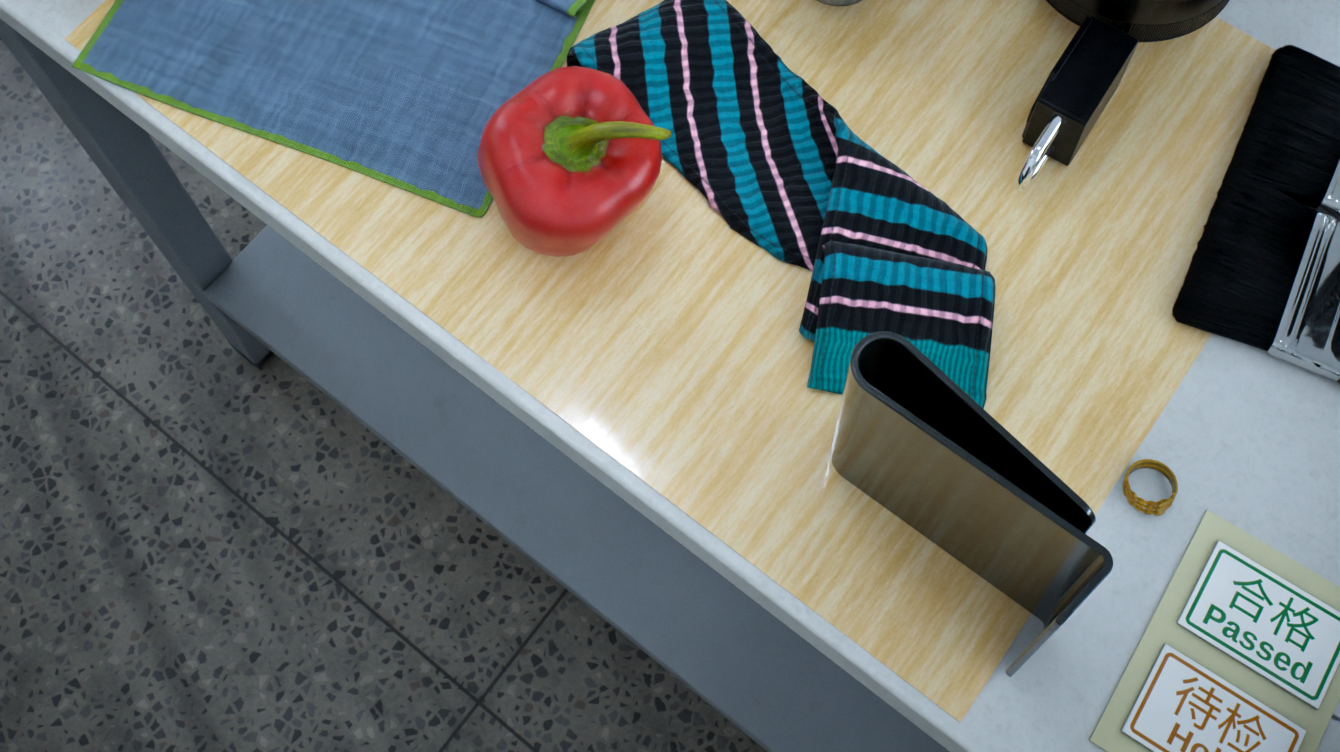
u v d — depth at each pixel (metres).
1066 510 0.570
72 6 0.819
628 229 0.744
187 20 0.809
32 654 1.426
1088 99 0.714
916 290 0.697
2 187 1.656
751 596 0.682
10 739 1.392
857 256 0.702
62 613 1.442
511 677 1.398
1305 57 0.758
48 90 1.080
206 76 0.793
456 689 1.395
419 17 0.804
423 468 1.288
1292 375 0.697
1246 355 0.702
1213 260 0.711
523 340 0.719
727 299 0.725
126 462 1.508
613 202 0.684
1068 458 0.683
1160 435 0.686
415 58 0.792
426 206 0.754
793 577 0.664
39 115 1.696
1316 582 0.653
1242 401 0.692
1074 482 0.677
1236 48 0.776
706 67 0.768
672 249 0.738
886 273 0.699
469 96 0.780
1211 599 0.650
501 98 0.779
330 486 1.488
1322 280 0.704
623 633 1.227
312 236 0.750
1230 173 0.731
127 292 1.592
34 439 1.523
